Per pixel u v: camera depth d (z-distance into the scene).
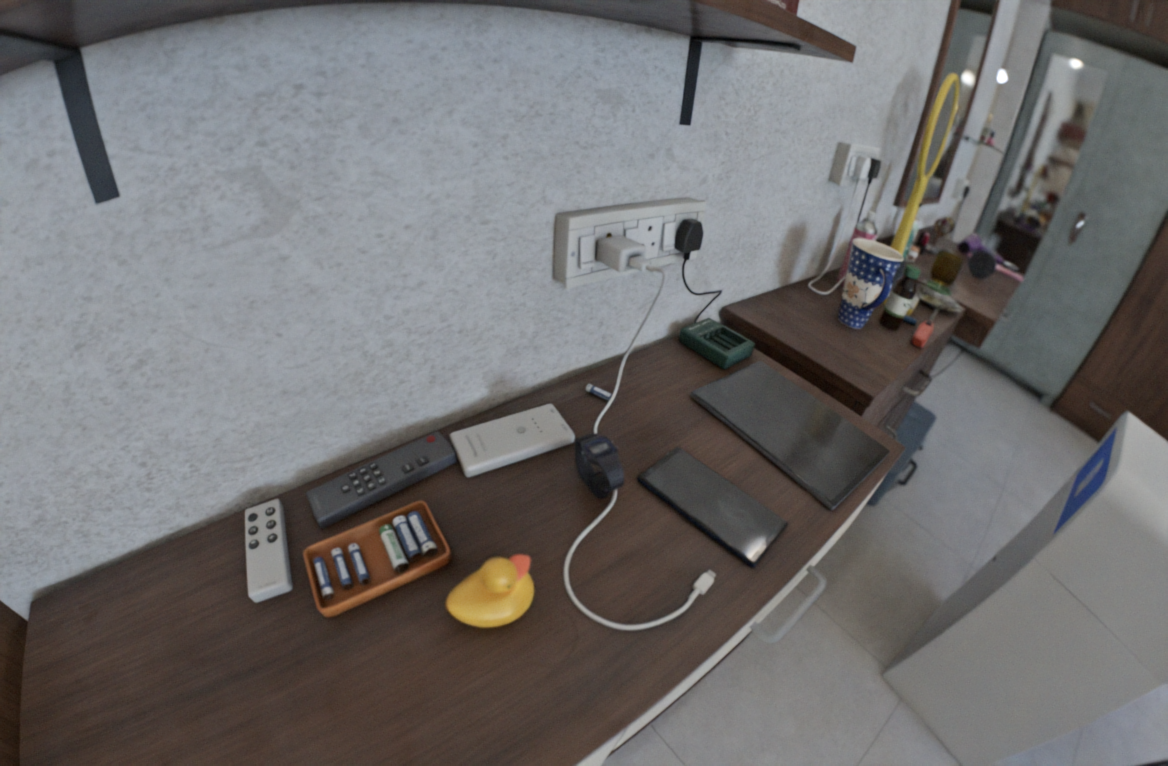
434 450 0.487
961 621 0.772
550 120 0.414
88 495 0.302
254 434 0.400
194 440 0.359
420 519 0.415
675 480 0.486
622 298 0.632
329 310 0.389
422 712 0.295
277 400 0.399
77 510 0.299
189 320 0.307
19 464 0.243
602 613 0.373
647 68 0.438
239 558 0.372
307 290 0.365
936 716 0.848
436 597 0.372
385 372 0.465
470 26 0.315
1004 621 0.680
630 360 0.677
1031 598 0.626
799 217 0.805
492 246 0.462
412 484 0.468
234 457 0.396
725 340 0.715
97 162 0.201
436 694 0.307
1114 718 0.770
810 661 1.044
